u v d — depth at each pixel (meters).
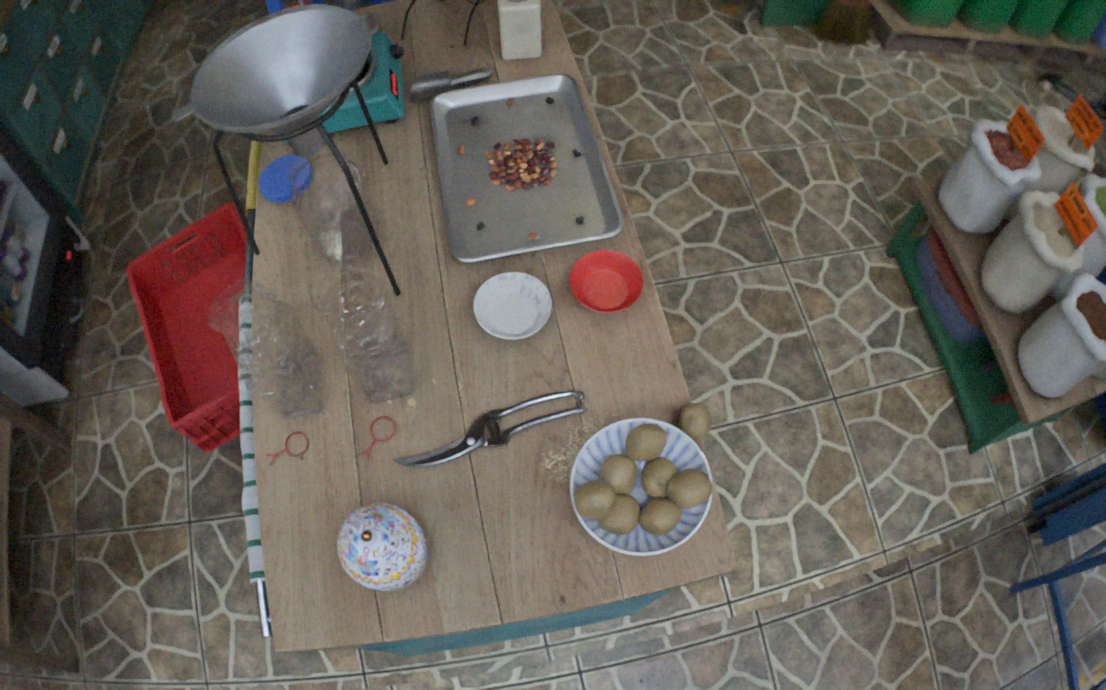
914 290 1.894
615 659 1.504
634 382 0.898
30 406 1.773
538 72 1.163
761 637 1.518
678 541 0.758
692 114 2.267
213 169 2.187
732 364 1.845
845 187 2.134
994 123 1.462
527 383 0.898
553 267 0.976
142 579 1.552
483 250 0.988
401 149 1.081
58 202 1.763
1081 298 1.234
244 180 2.156
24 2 1.552
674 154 2.180
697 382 1.822
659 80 2.345
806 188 2.127
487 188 1.040
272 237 1.006
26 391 1.655
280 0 1.175
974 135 1.428
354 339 0.926
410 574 0.697
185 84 2.422
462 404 0.885
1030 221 1.302
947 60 2.508
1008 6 2.291
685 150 2.189
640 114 2.263
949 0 2.269
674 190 2.111
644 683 1.476
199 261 1.928
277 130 0.688
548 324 0.936
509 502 0.828
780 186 2.127
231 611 1.532
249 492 0.904
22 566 1.531
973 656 1.449
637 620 1.547
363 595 0.772
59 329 1.747
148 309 1.774
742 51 2.439
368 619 0.759
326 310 0.947
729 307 1.924
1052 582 1.334
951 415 1.768
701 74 2.366
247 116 0.734
